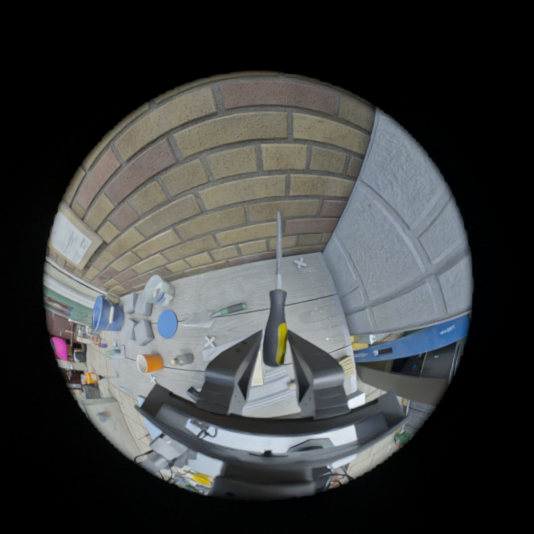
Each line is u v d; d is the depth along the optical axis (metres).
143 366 0.301
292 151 0.154
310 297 0.421
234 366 0.062
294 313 0.407
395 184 0.093
